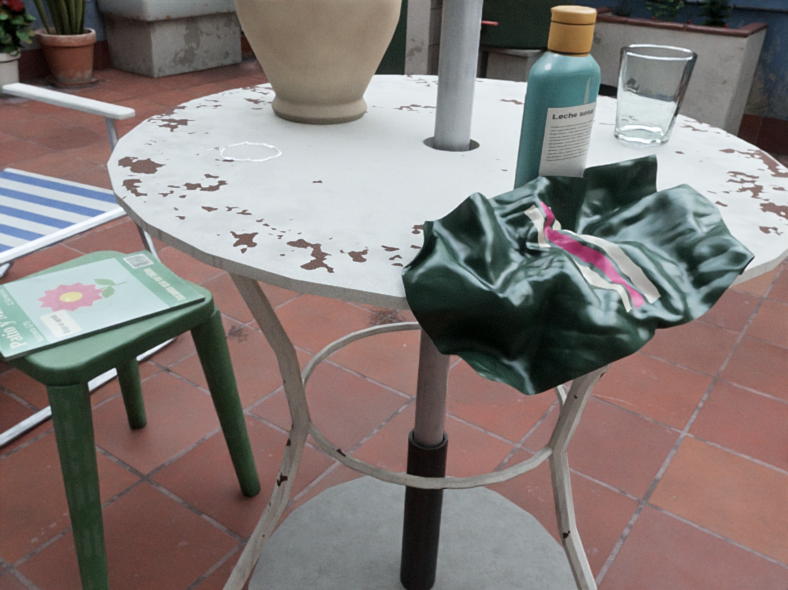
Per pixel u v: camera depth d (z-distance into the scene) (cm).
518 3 298.9
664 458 145.8
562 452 83.9
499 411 156.8
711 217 54.8
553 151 54.4
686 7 329.3
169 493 132.2
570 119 53.7
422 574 105.1
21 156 287.4
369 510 120.5
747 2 315.7
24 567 117.2
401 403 157.9
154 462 138.9
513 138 80.6
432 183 67.0
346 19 74.5
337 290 49.9
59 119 333.5
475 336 50.1
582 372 47.4
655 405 161.1
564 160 55.2
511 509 122.7
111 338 101.6
